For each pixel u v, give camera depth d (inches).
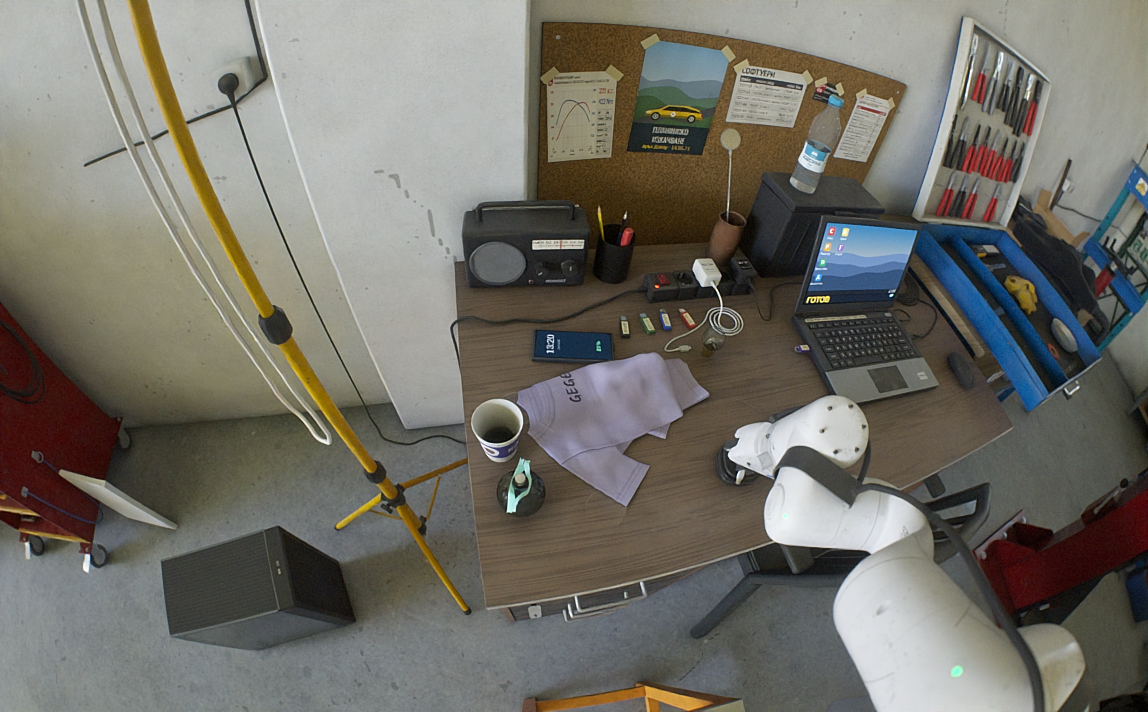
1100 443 58.35
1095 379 72.63
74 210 26.70
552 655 43.06
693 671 41.76
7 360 27.53
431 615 45.08
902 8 27.01
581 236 33.07
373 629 43.22
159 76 9.63
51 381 35.71
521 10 23.16
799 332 35.01
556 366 32.09
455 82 26.28
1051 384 31.25
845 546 13.52
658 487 26.59
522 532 24.52
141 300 37.84
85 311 35.83
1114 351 78.54
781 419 18.67
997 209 45.12
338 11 20.50
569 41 29.13
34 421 31.49
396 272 38.26
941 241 45.66
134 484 49.25
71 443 38.20
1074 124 36.50
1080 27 21.84
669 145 37.96
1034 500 51.84
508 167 32.42
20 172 20.53
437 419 59.21
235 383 52.65
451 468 51.53
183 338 44.03
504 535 24.35
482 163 31.70
